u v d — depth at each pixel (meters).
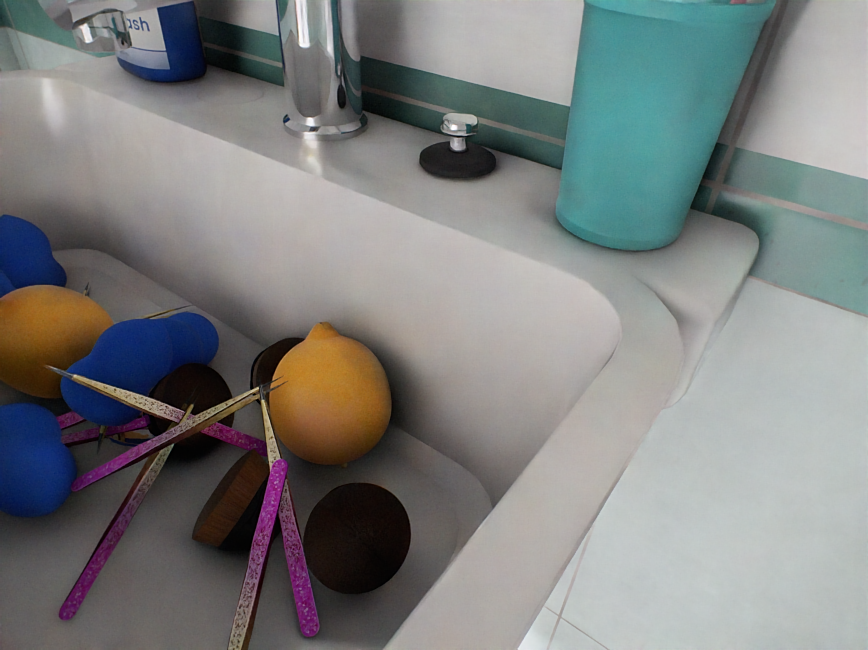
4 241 0.378
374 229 0.289
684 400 0.359
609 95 0.219
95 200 0.439
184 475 0.301
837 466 0.321
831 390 0.303
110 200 0.427
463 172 0.301
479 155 0.312
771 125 0.262
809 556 0.360
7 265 0.383
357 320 0.317
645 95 0.212
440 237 0.268
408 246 0.280
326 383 0.273
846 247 0.268
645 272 0.240
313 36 0.308
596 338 0.226
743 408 0.338
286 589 0.256
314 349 0.283
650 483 0.409
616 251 0.253
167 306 0.412
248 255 0.354
